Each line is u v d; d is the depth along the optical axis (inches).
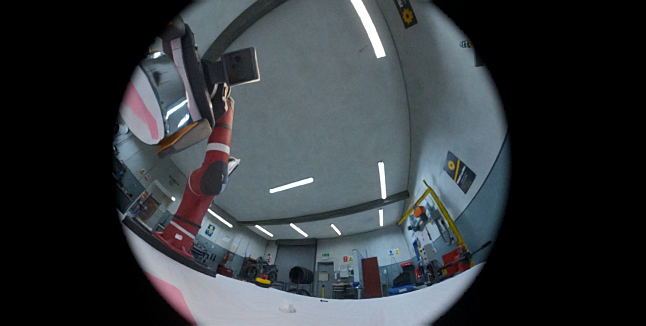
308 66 67.64
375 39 35.31
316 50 60.48
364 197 143.68
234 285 12.38
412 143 89.43
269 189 149.94
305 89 77.74
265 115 91.73
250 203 180.11
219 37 46.00
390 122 84.71
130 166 68.16
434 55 28.07
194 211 14.49
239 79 4.32
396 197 131.94
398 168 111.48
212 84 4.14
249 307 6.00
